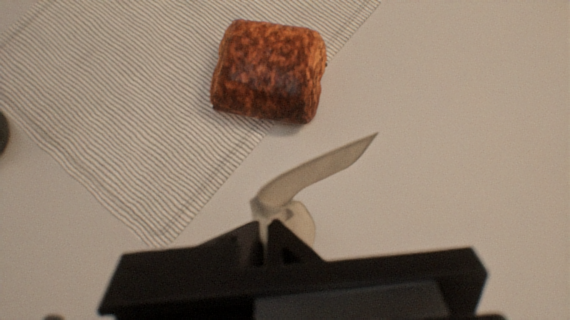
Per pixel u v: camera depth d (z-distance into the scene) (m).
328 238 0.279
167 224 0.282
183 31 0.327
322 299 0.078
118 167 0.295
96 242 0.282
